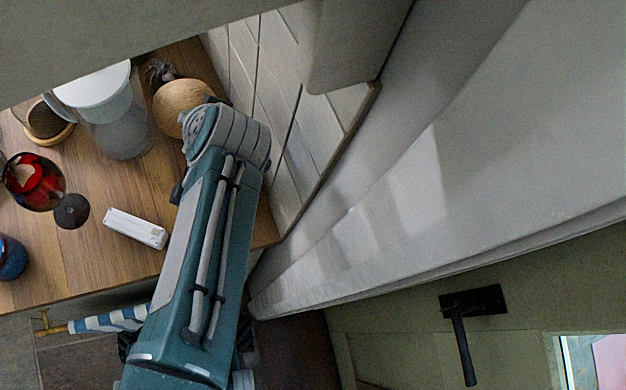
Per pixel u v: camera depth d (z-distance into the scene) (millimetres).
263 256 938
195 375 256
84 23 154
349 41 176
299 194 467
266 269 943
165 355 259
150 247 750
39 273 835
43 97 685
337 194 361
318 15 160
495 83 98
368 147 265
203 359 258
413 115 190
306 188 431
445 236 168
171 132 705
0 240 757
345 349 1145
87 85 588
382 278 274
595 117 56
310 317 1346
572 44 56
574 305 233
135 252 760
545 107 76
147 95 802
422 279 228
